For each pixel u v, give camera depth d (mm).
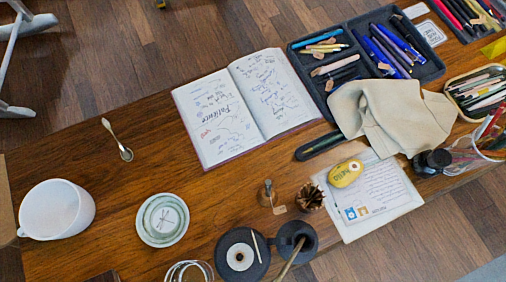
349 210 501
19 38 1575
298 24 1593
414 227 1230
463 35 620
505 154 375
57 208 492
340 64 586
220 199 512
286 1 1649
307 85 578
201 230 495
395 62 587
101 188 520
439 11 639
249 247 420
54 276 471
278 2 1647
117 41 1563
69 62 1520
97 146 547
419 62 590
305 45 616
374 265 1181
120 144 541
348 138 529
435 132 530
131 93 1455
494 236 1215
